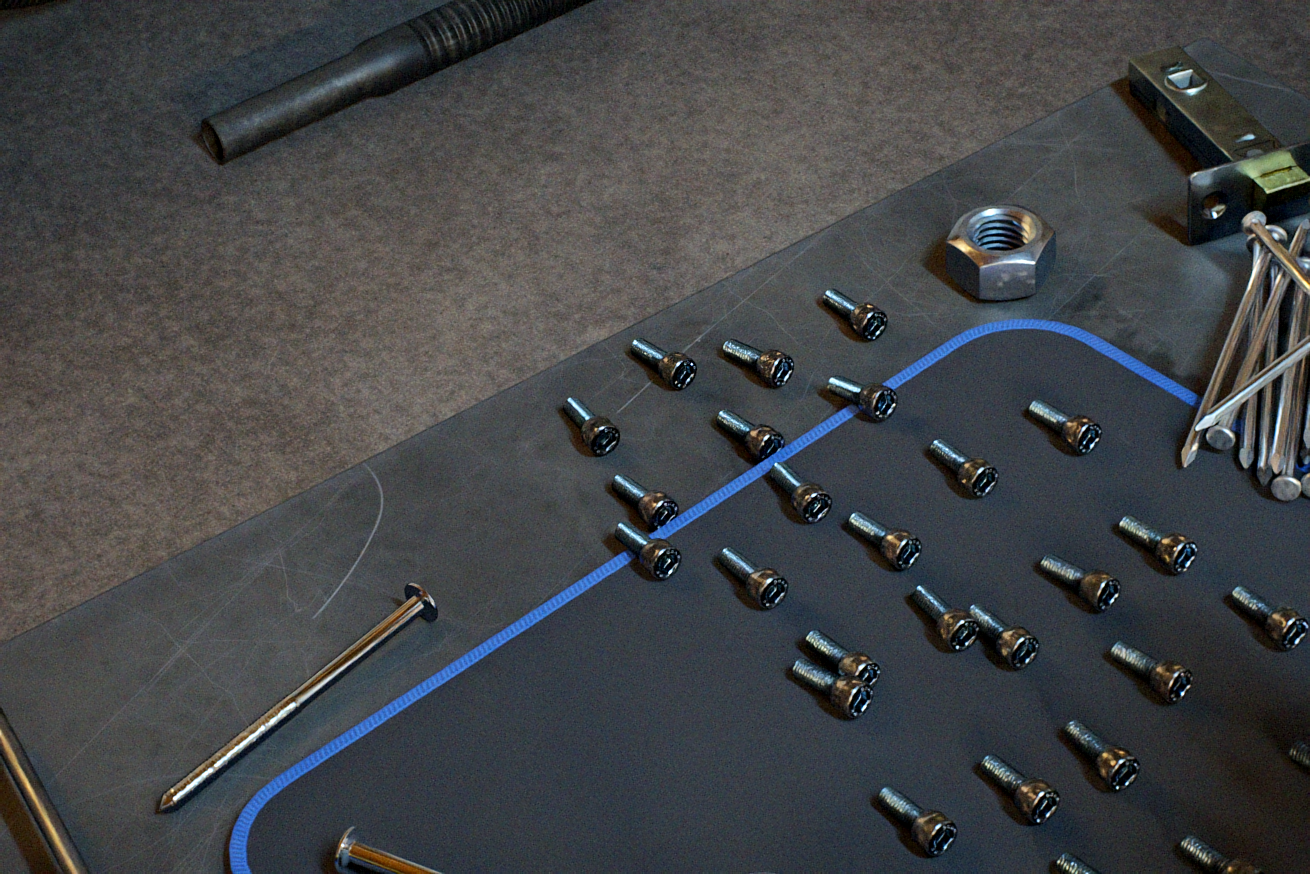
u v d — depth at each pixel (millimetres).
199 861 812
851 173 2126
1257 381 896
